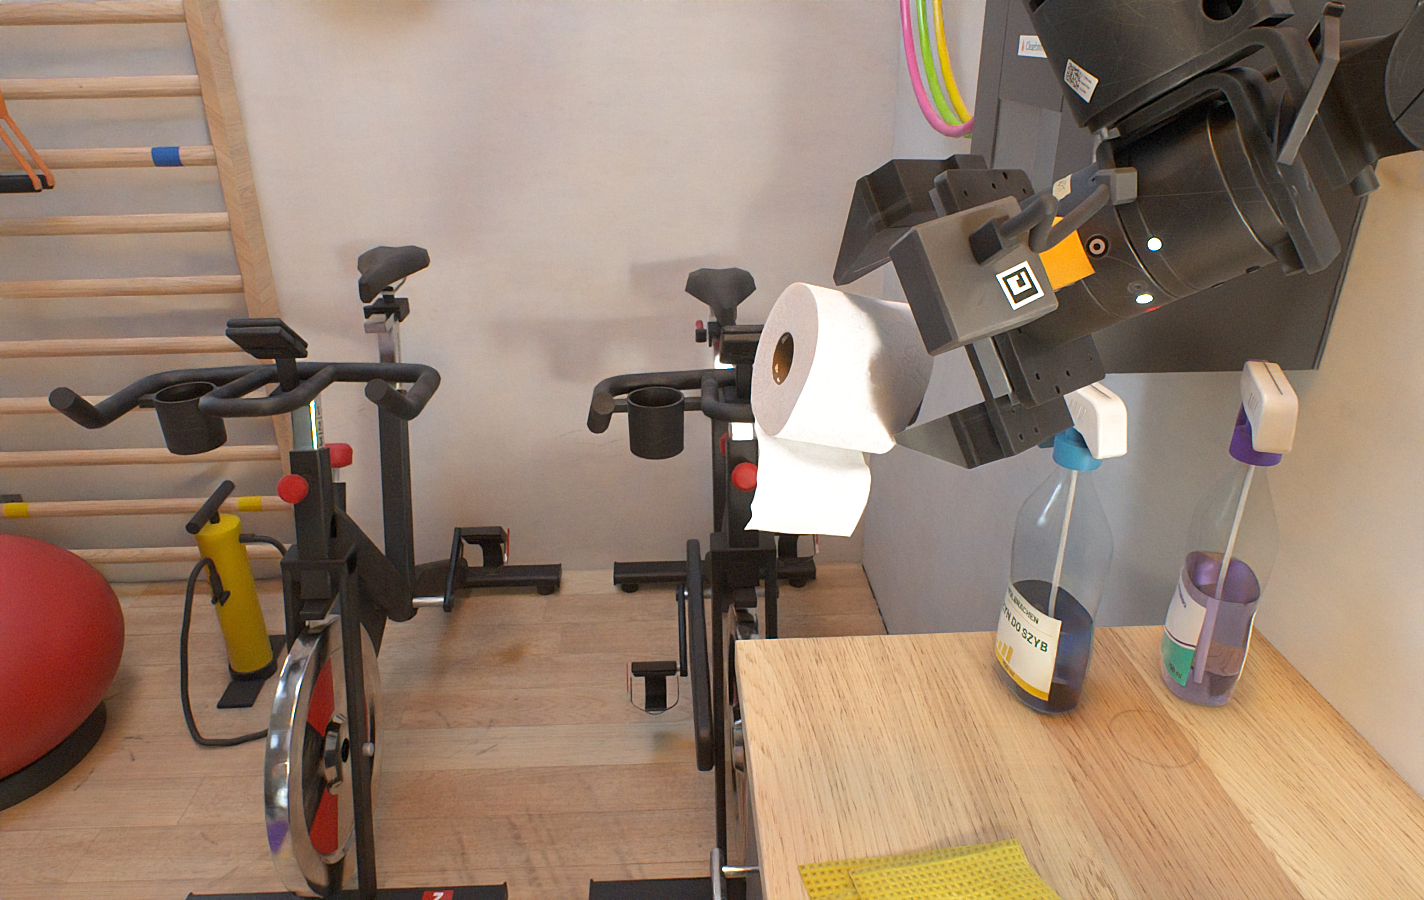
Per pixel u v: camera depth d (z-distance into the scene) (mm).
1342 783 686
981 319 308
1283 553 825
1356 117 326
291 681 1378
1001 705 770
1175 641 764
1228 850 632
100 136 2105
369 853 1552
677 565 2531
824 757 718
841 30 2074
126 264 2232
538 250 2259
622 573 2500
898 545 2240
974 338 313
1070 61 329
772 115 2147
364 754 1533
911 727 748
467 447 2475
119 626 1987
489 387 2405
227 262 2240
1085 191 345
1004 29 855
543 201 2210
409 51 2057
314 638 1449
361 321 2317
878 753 722
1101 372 412
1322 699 771
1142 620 1080
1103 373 413
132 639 2357
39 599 1816
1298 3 649
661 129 2151
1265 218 309
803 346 467
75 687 1828
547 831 1788
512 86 2097
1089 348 411
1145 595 1072
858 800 678
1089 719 753
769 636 1520
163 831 1791
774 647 845
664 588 2552
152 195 2166
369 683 1696
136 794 1879
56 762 1914
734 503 1491
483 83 2092
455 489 2527
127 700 2143
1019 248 314
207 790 1888
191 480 2484
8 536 1956
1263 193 304
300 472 1460
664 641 2335
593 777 1916
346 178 2168
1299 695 776
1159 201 323
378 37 2042
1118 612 1139
